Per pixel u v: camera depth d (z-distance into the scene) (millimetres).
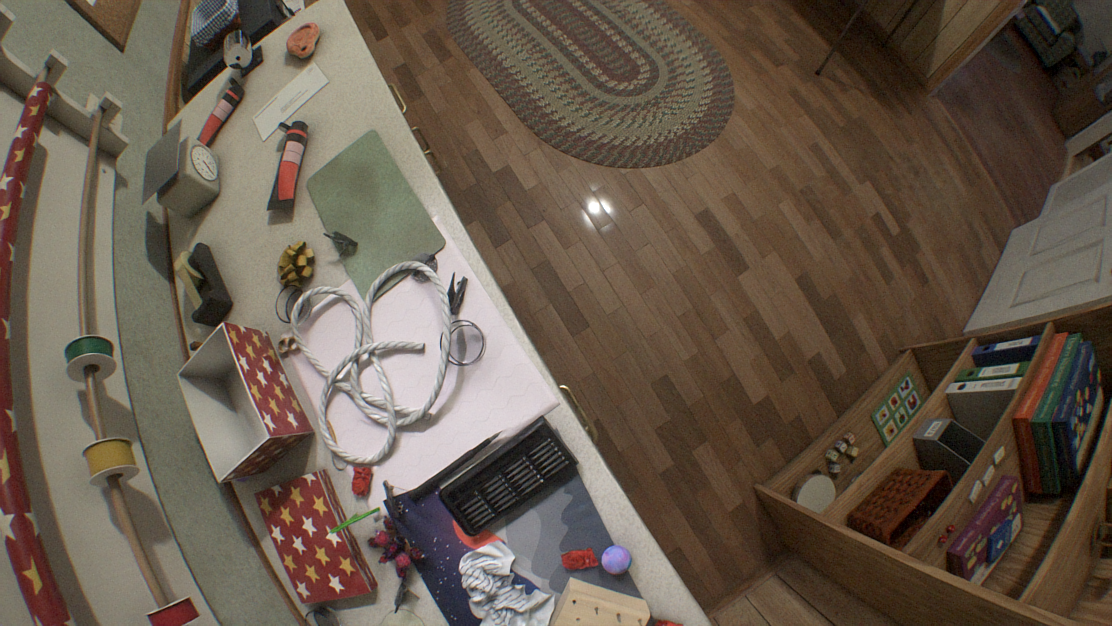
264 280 526
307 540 428
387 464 472
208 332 513
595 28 1674
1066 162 1555
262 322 513
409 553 432
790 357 1363
